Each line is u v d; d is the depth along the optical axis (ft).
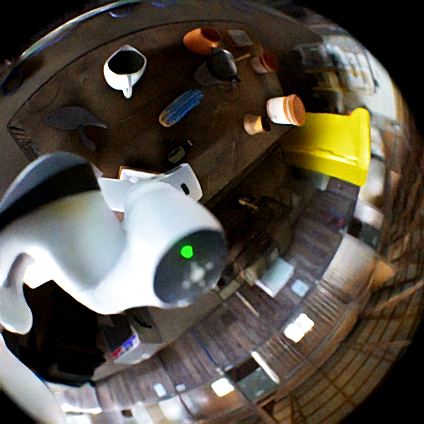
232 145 1.786
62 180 0.249
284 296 7.282
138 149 1.322
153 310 6.481
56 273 0.287
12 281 0.669
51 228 0.246
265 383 4.488
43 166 0.216
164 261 0.286
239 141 1.805
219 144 1.698
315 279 6.677
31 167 0.206
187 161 1.620
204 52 0.947
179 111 1.248
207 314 9.315
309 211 9.570
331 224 7.858
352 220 7.033
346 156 2.649
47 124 0.745
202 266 0.345
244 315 8.076
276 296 7.571
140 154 1.354
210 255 0.346
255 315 7.696
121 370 8.692
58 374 1.772
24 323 0.563
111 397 6.582
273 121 1.881
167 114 1.149
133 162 1.358
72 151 1.012
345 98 8.512
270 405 4.007
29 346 1.871
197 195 0.819
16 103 1.008
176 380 6.782
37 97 0.522
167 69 1.000
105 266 0.363
